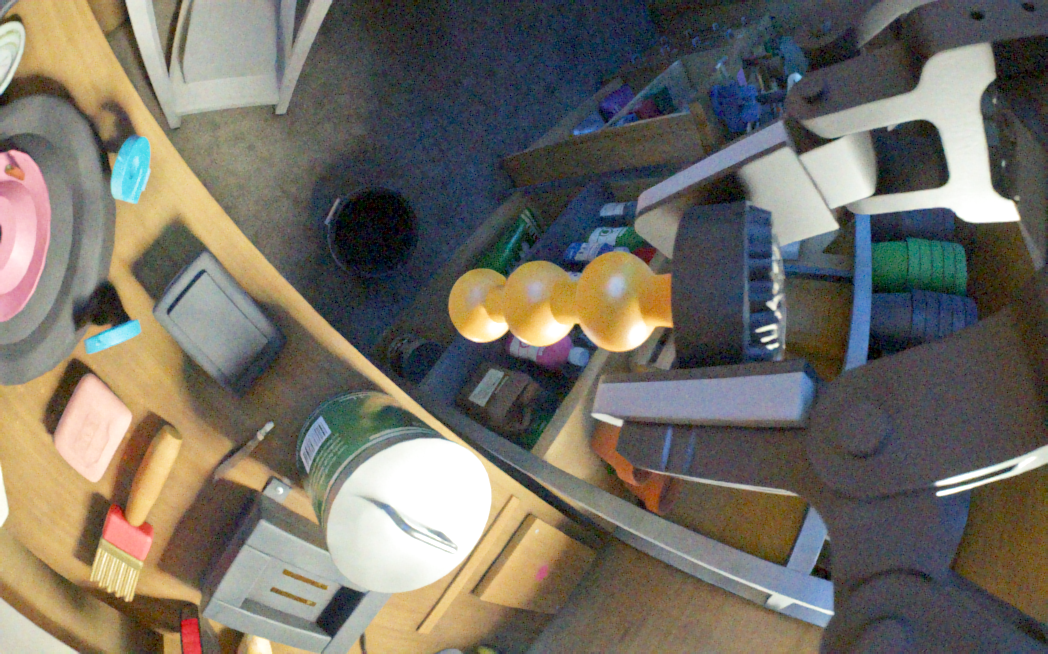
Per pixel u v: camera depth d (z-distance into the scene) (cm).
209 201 23.8
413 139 123.1
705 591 61.5
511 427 77.7
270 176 92.1
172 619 20.0
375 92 109.2
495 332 9.7
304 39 53.6
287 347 31.1
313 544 28.7
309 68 91.2
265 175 90.9
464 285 9.3
